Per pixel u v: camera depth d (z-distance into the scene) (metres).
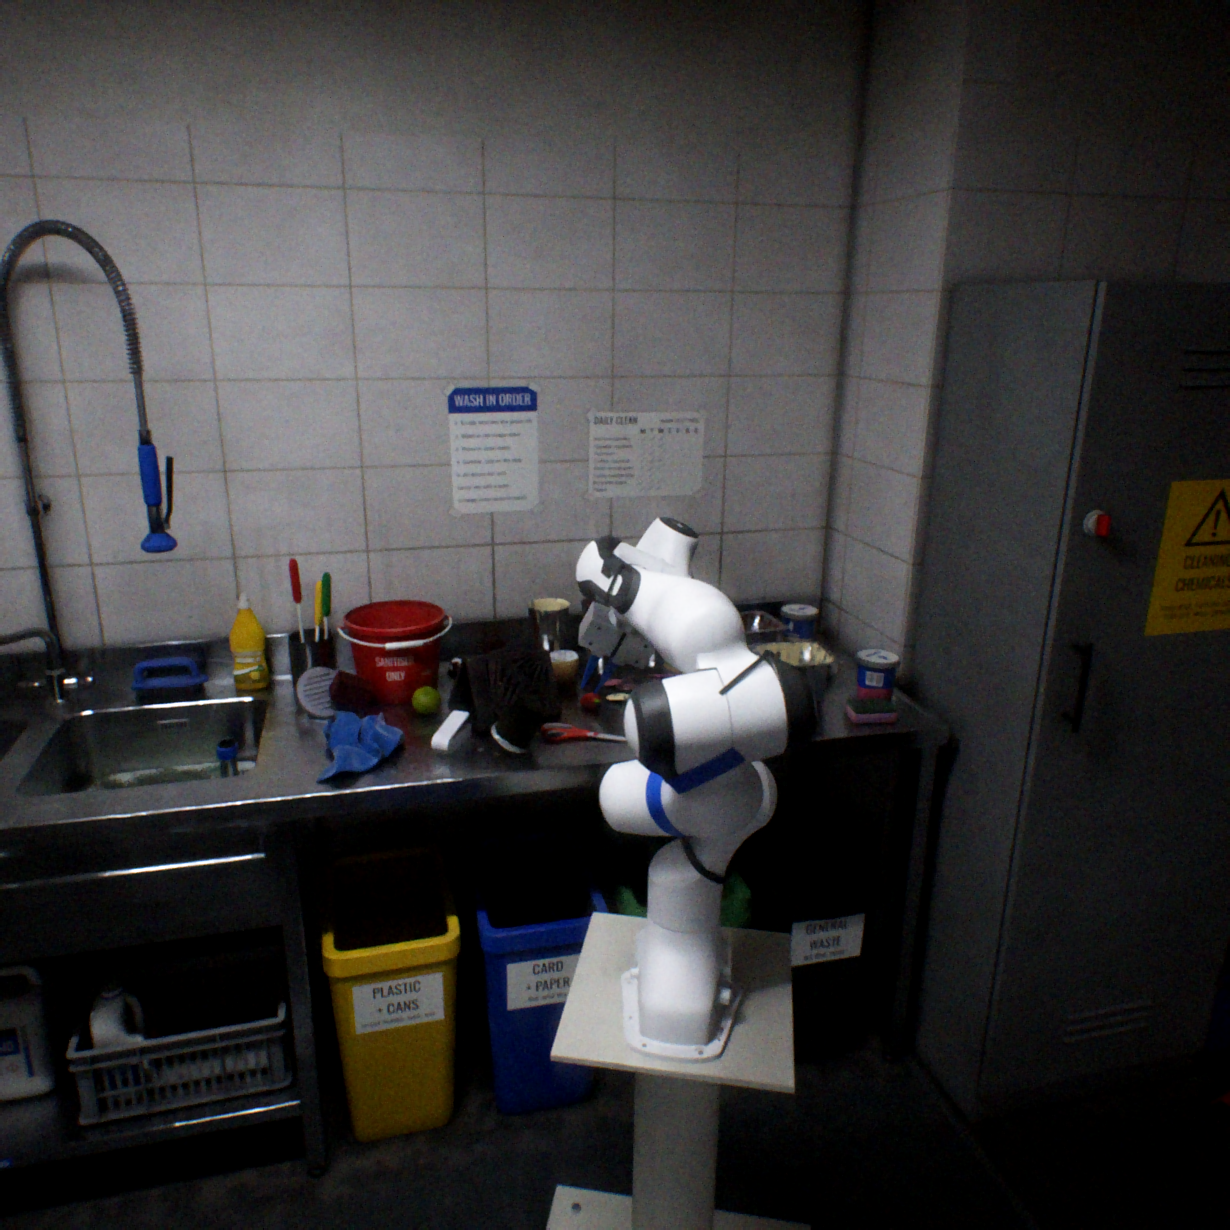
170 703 2.129
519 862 2.383
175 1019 2.133
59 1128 1.869
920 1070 2.291
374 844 2.495
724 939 1.450
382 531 2.272
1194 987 2.168
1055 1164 2.043
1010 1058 2.084
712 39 2.146
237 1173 2.004
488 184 2.115
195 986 2.263
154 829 1.671
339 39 1.967
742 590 2.553
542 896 2.382
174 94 1.923
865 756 2.459
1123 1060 2.178
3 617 2.117
